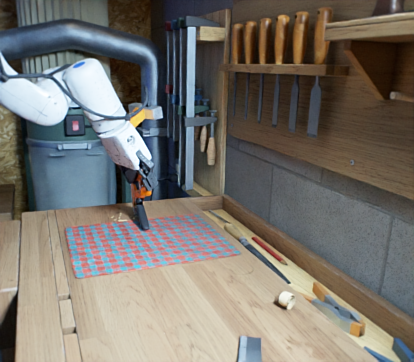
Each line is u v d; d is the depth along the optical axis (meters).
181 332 0.655
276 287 0.797
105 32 1.509
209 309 0.719
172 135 1.524
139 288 0.781
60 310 0.705
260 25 0.986
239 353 0.602
